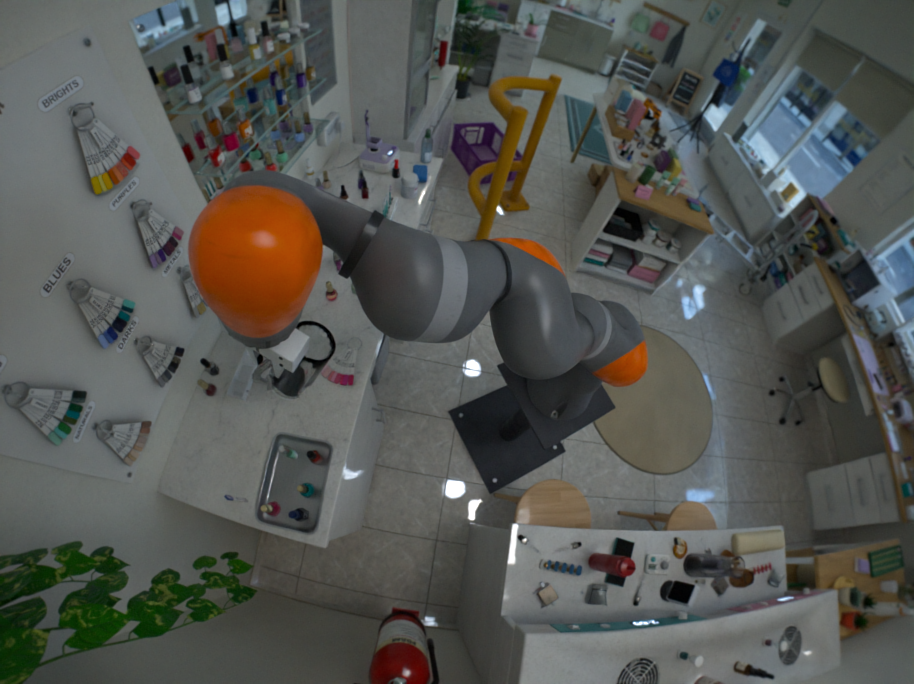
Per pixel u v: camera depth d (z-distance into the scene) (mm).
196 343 762
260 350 421
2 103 187
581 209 2837
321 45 907
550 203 2787
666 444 1928
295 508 708
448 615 1322
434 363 1912
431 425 1746
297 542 1347
